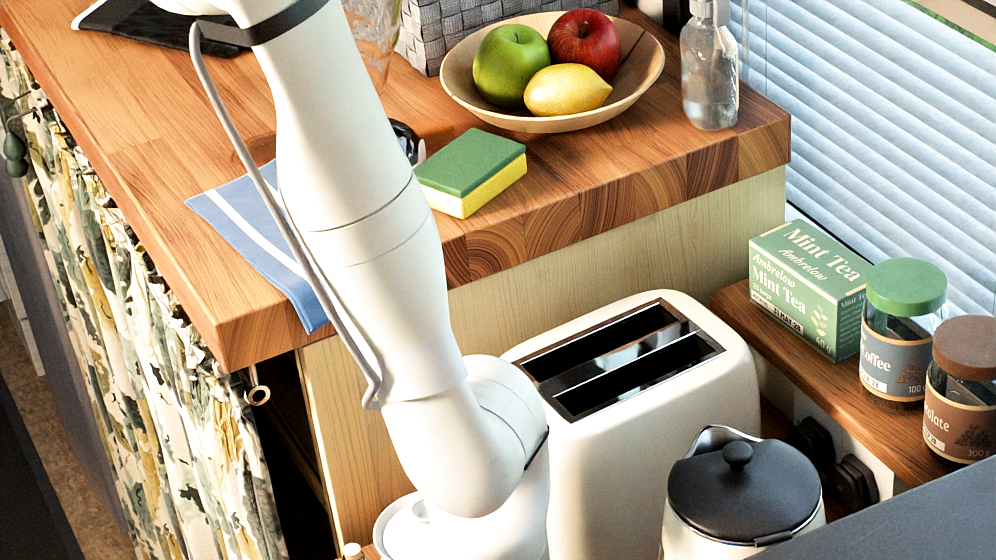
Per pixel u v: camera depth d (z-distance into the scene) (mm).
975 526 1099
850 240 1622
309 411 1520
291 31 1045
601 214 1542
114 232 1714
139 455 2256
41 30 1897
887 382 1436
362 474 1561
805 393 1519
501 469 1208
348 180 1096
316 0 1053
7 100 2194
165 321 1613
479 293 1529
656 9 1770
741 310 1602
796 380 1526
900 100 1471
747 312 1599
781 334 1566
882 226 1566
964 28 1345
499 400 1229
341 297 1150
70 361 2619
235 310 1413
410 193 1130
